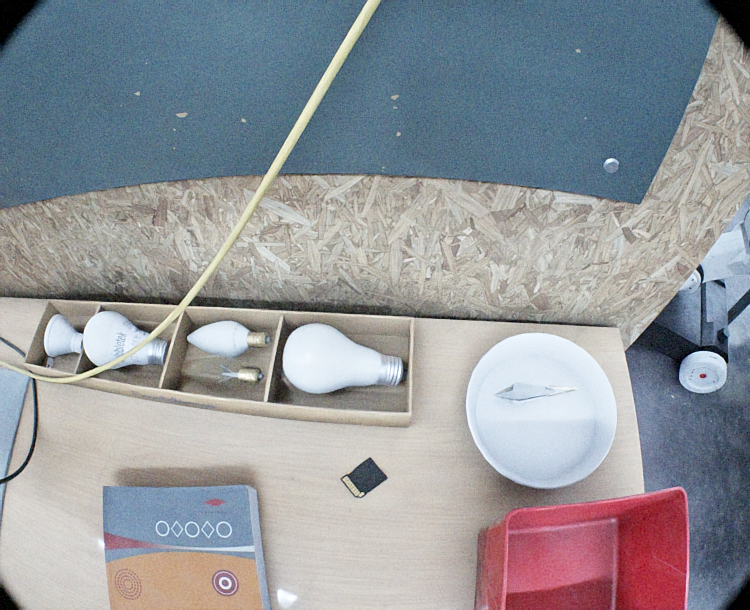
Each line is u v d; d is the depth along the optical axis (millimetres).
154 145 232
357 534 301
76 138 219
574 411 348
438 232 322
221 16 160
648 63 155
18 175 239
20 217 311
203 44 173
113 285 415
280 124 223
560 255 330
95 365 378
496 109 204
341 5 158
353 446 342
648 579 215
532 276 358
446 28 165
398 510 311
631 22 137
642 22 135
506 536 210
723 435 1052
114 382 334
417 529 302
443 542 295
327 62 187
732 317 1140
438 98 203
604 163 222
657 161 210
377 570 284
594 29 148
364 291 397
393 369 347
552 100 192
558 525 291
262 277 388
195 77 191
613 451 327
